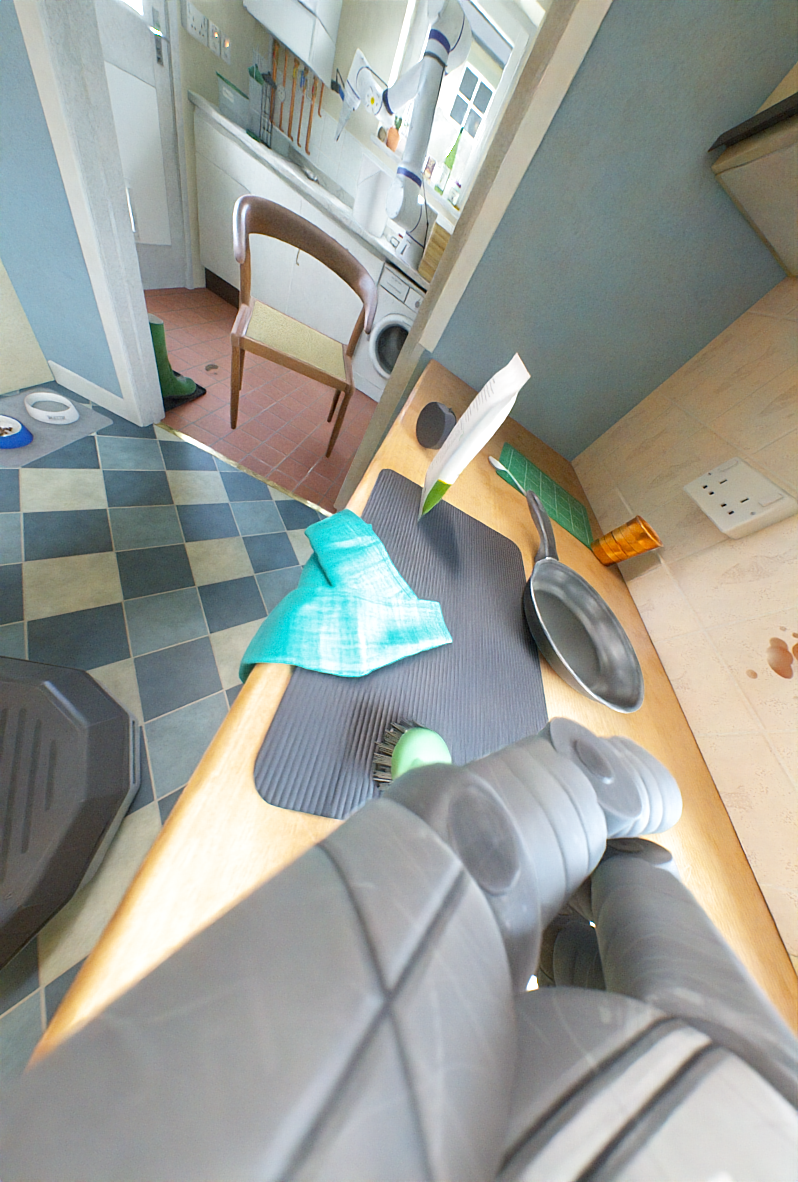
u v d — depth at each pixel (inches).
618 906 1.98
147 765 28.68
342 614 8.83
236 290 84.77
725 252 23.03
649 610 20.93
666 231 22.94
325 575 9.78
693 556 19.98
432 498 12.85
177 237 71.54
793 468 17.26
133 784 24.42
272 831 5.90
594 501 31.04
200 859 5.25
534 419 35.54
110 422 46.91
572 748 2.48
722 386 23.87
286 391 76.57
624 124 19.94
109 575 35.72
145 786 27.87
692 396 26.06
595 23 17.39
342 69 65.39
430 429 17.43
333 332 85.84
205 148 64.39
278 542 50.04
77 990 4.12
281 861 5.73
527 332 29.57
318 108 69.06
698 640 17.58
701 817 12.53
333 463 69.47
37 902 17.38
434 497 12.79
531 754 2.31
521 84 22.08
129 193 58.07
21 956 20.60
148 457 46.92
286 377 80.36
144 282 69.67
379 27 60.70
